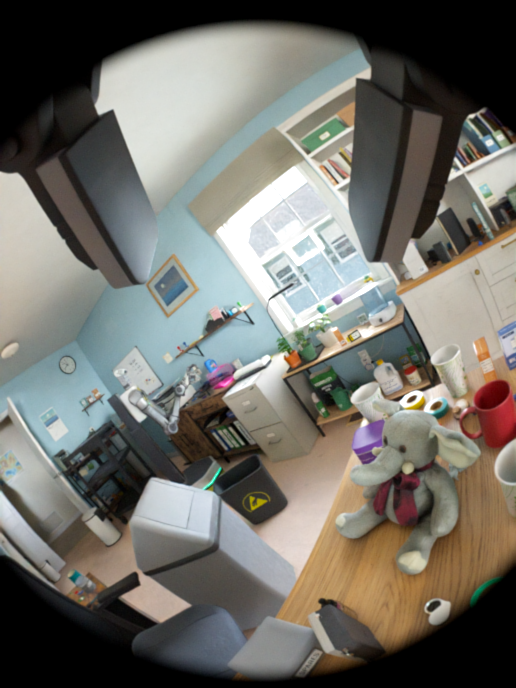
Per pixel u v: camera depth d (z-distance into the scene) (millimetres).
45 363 3829
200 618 681
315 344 2541
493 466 368
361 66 1275
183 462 3930
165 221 2631
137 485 2899
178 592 879
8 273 1538
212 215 2349
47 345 3512
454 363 571
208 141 1878
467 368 1598
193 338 3119
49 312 2718
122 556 2213
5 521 2132
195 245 2614
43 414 3520
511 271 1219
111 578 1873
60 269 2165
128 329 3558
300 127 1589
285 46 1024
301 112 1436
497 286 1305
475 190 1226
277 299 2606
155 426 4275
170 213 2568
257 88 1438
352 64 1292
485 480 359
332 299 2272
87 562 2349
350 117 1385
